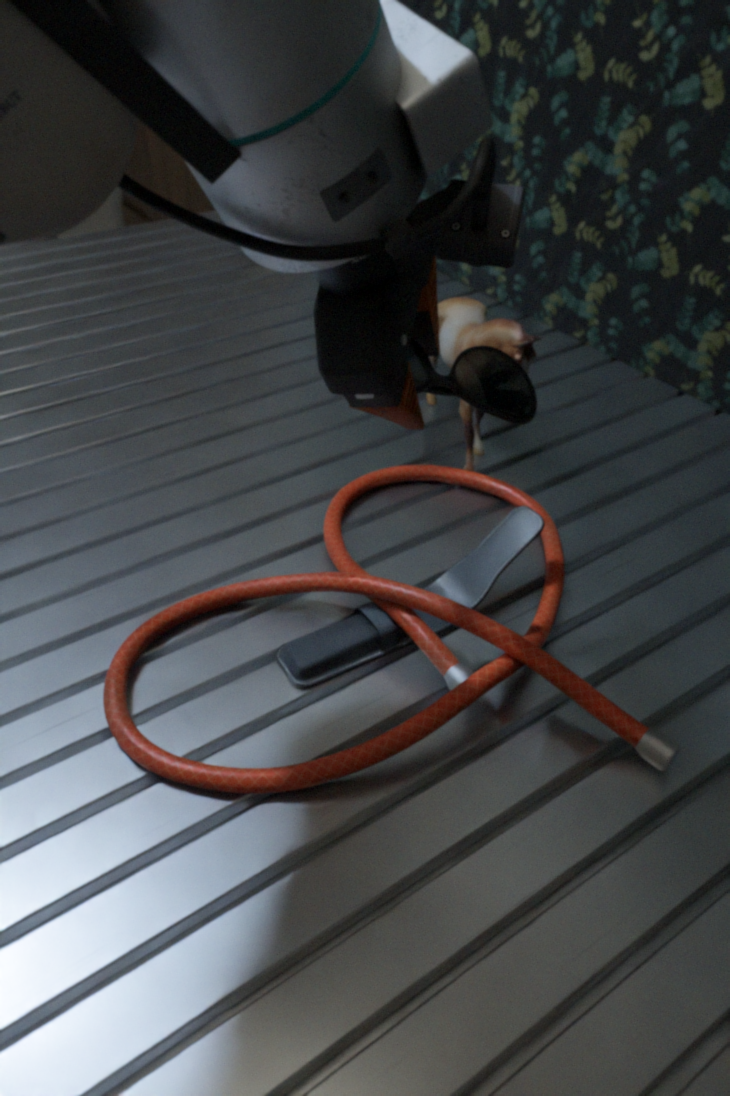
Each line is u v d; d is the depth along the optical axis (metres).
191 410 0.887
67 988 0.431
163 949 0.459
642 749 0.536
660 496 0.782
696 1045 0.421
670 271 0.902
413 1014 0.424
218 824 0.519
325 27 0.297
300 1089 0.409
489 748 0.568
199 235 1.307
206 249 1.256
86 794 0.519
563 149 0.962
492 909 0.468
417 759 0.545
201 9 0.276
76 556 0.696
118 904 0.465
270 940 0.452
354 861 0.488
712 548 0.733
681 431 0.874
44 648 0.619
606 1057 0.412
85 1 0.262
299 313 1.085
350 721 0.568
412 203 0.372
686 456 0.836
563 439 0.864
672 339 0.929
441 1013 0.425
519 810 0.526
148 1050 0.410
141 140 3.049
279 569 0.689
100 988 0.443
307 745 0.551
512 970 0.442
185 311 1.088
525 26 0.948
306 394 0.919
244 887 0.478
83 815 0.516
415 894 0.473
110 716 0.550
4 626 0.631
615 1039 0.418
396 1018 0.434
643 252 0.922
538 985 0.437
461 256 0.395
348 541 0.720
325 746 0.551
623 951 0.452
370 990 0.433
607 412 0.902
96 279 1.156
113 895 0.469
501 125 1.024
